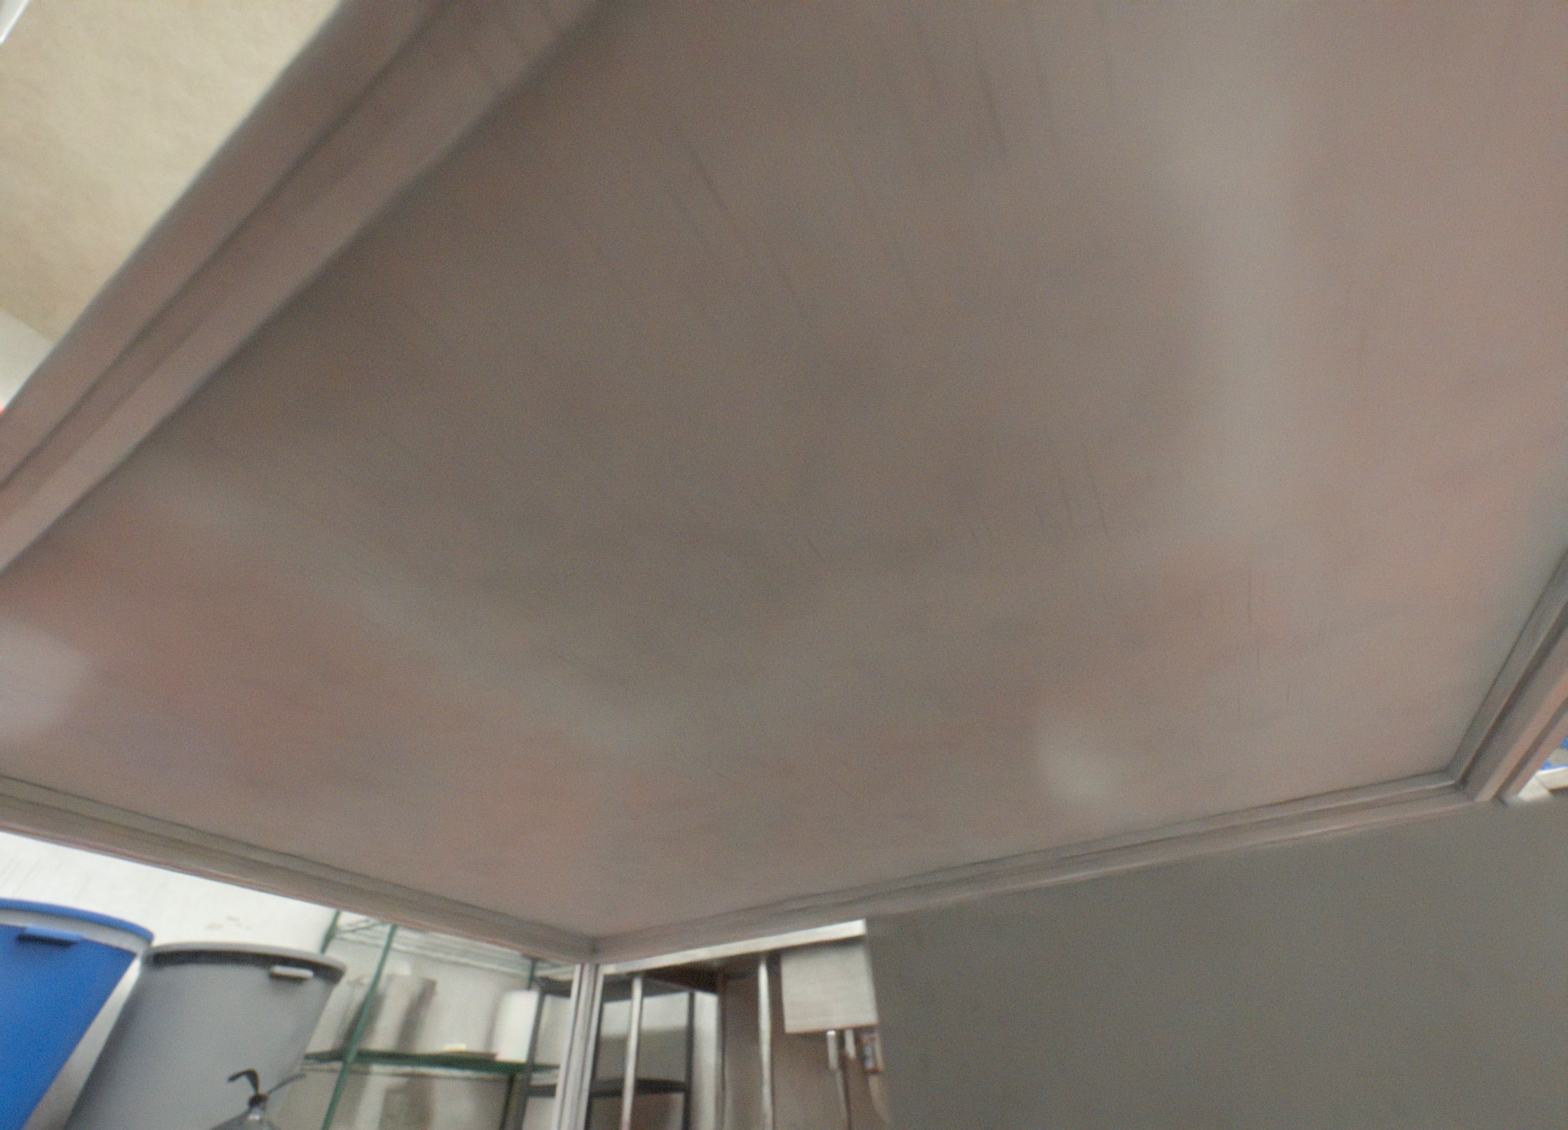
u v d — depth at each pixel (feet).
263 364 1.191
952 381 1.255
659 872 3.501
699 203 1.005
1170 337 1.196
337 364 1.195
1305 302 1.151
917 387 1.263
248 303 0.957
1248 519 1.563
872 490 1.462
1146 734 2.410
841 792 2.746
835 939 6.517
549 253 1.055
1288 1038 0.770
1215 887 0.891
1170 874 0.926
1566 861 0.735
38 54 5.856
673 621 1.812
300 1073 5.361
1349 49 0.880
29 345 7.706
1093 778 2.702
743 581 1.689
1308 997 0.781
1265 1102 0.750
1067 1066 0.863
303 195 0.881
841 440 1.354
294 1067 6.190
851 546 1.599
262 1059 5.834
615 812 2.849
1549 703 1.998
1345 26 0.862
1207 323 1.177
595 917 4.166
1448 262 1.104
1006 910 1.012
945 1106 0.908
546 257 1.060
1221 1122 0.760
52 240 7.042
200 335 0.992
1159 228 1.050
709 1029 8.637
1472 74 0.905
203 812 2.735
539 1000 8.495
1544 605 1.826
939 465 1.412
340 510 1.467
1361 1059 0.731
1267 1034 0.782
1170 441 1.378
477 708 2.144
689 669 1.999
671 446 1.355
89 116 6.214
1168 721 2.336
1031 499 1.495
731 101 0.907
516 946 4.086
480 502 1.459
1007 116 0.929
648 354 1.195
